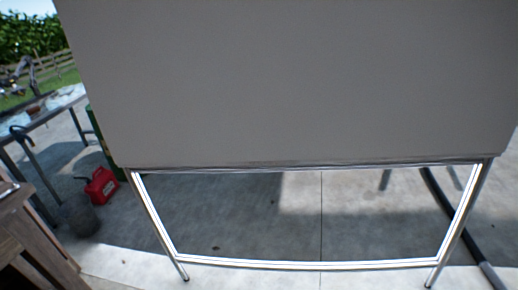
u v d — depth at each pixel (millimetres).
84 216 1658
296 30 597
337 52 609
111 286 1352
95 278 1406
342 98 669
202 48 657
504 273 1070
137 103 778
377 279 1199
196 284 1337
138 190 1013
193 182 2160
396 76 610
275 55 639
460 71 566
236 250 1514
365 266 1056
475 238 1255
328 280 1253
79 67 738
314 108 698
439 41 541
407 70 596
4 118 1981
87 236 1729
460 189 1596
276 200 1840
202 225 1727
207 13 606
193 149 836
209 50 658
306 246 1466
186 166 888
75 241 1699
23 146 1453
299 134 747
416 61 579
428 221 1435
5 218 728
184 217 1814
